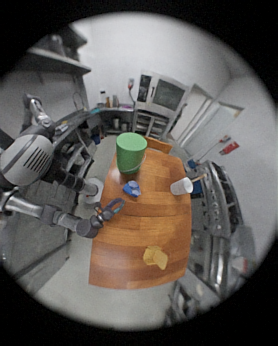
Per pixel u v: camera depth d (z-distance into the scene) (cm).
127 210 29.5
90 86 58.6
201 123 100.9
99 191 77.5
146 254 17.2
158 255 15.3
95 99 94.6
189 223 26.4
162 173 43.0
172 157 53.5
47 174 16.7
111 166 40.6
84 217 75.2
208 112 66.6
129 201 31.9
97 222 14.4
